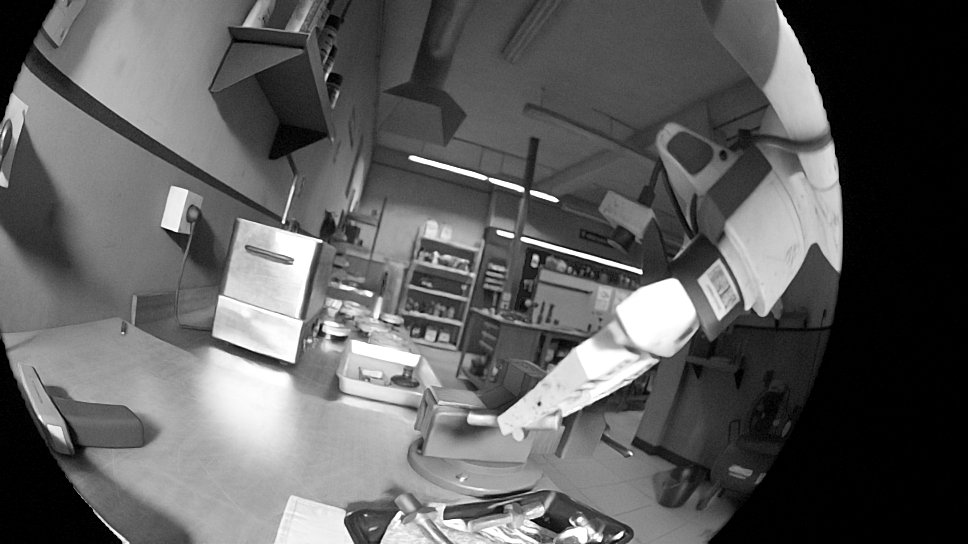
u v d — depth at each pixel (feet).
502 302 16.217
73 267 1.214
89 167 1.241
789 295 4.625
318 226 9.688
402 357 3.353
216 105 2.548
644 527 3.772
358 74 9.043
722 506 2.950
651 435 8.053
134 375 1.151
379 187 24.023
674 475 5.044
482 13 9.463
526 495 0.958
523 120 15.746
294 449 1.171
